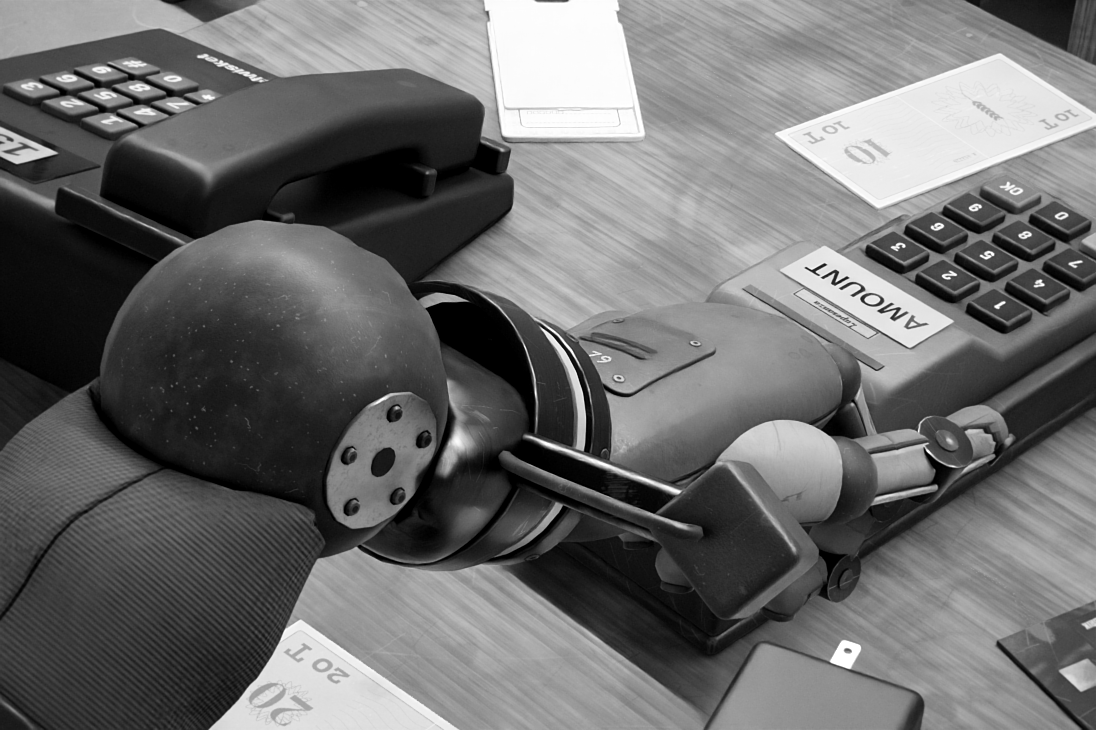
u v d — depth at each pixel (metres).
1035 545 0.924
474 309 0.620
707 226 1.074
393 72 1.042
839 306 0.933
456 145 1.032
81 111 1.014
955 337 0.922
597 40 1.183
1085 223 1.012
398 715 0.840
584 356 0.624
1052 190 1.108
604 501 0.532
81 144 0.992
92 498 0.529
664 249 1.059
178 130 0.930
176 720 0.537
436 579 0.895
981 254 0.987
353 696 0.846
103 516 0.527
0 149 0.967
